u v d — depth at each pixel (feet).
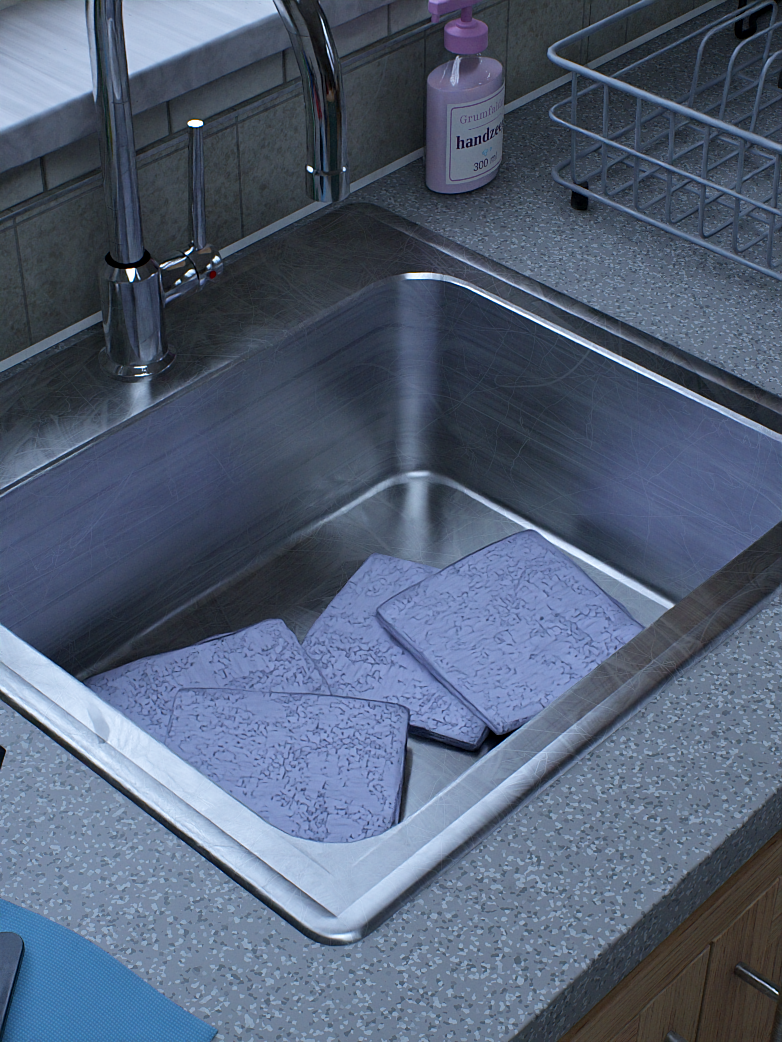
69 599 4.253
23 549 4.091
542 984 3.022
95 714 3.476
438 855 3.210
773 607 3.717
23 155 4.049
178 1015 2.971
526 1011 2.982
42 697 3.506
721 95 5.405
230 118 4.532
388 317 4.688
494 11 5.096
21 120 4.014
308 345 4.519
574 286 4.621
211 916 3.126
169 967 3.046
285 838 3.247
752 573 3.784
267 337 4.433
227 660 4.309
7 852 3.231
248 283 4.614
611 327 4.461
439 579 4.509
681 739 3.440
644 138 5.206
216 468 4.446
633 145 5.175
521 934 3.098
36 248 4.263
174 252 4.303
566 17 5.345
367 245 4.752
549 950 3.073
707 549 4.419
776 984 3.994
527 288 4.594
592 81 5.472
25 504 4.046
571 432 4.572
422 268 4.670
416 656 4.340
